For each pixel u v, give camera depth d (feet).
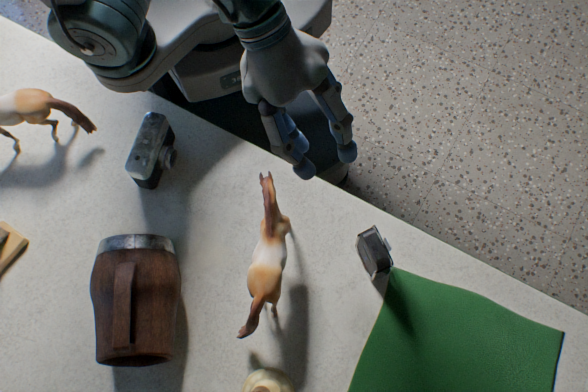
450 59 5.892
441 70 5.849
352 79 5.831
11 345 2.932
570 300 5.044
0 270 3.037
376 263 2.743
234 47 3.063
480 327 2.917
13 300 3.010
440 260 3.045
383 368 2.857
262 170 3.236
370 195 5.405
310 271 3.036
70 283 3.035
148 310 2.613
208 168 3.245
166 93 4.537
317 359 2.884
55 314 2.981
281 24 1.991
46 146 3.308
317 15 3.142
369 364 2.864
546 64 5.853
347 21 6.069
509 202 5.360
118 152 3.288
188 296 3.002
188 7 2.839
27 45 3.543
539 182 5.422
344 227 3.115
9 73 3.477
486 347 2.882
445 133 5.610
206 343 2.919
